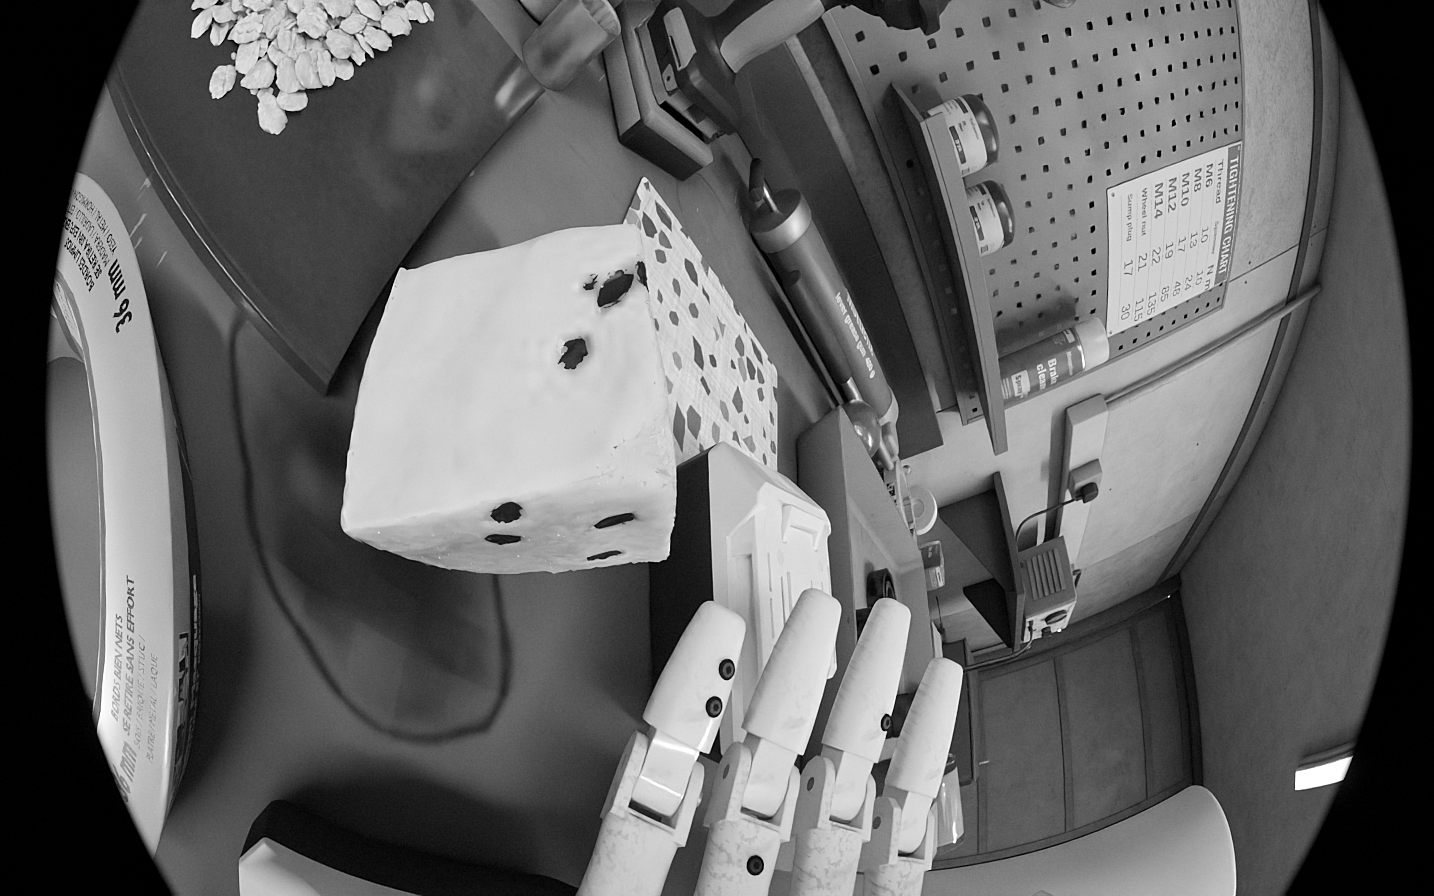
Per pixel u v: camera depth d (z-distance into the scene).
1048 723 1.808
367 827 0.059
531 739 0.115
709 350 0.282
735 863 0.059
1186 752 1.068
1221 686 0.916
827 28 0.382
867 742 0.081
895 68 0.402
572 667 0.139
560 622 0.141
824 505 0.325
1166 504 1.033
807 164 0.507
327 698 0.065
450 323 0.093
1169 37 0.239
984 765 1.918
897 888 0.062
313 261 0.079
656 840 0.057
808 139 0.485
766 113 0.467
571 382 0.092
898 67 0.400
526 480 0.083
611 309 0.100
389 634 0.087
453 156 0.130
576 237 0.106
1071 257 0.516
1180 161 0.347
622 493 0.094
